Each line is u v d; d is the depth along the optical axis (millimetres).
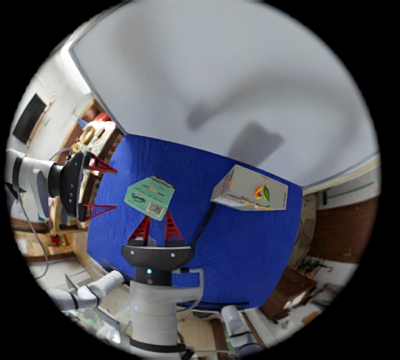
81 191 617
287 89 148
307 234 1078
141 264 129
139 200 197
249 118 310
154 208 201
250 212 519
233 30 65
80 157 147
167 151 626
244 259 441
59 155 734
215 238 486
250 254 448
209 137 497
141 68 208
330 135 147
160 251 151
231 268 429
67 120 698
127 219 513
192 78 235
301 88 116
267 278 377
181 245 165
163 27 73
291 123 235
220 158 609
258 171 585
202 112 363
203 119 397
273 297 373
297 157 350
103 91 298
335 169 222
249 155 513
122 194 554
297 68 76
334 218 648
